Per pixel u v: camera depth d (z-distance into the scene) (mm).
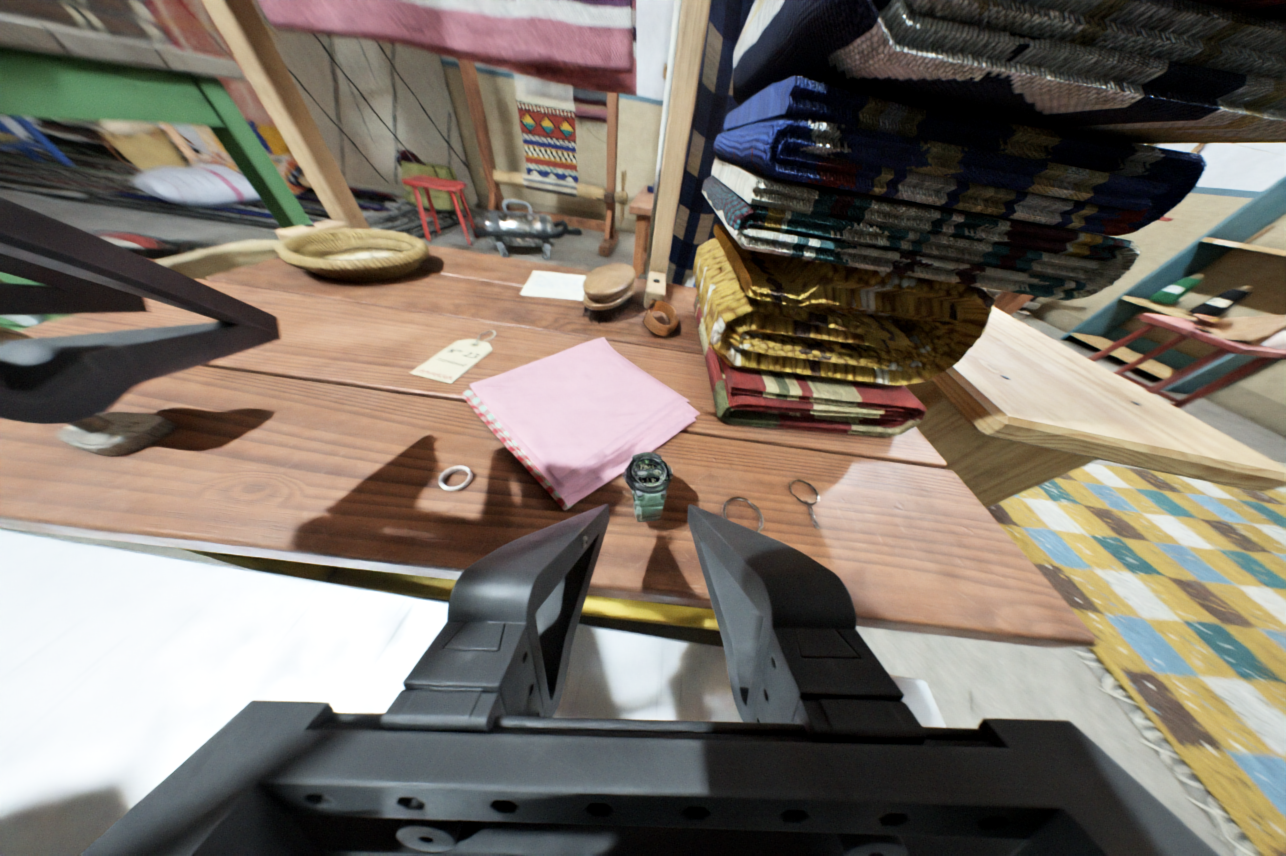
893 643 616
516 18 305
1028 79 106
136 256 78
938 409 374
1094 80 106
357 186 2765
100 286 113
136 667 183
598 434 237
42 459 176
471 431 233
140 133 2115
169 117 588
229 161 2192
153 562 222
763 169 159
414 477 199
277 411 223
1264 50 100
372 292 375
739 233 178
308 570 446
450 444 222
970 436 395
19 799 147
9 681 173
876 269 186
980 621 178
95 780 153
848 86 144
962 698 563
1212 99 107
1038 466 411
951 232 170
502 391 259
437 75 2246
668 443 251
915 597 184
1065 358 413
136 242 635
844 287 210
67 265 69
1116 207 161
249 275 366
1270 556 916
